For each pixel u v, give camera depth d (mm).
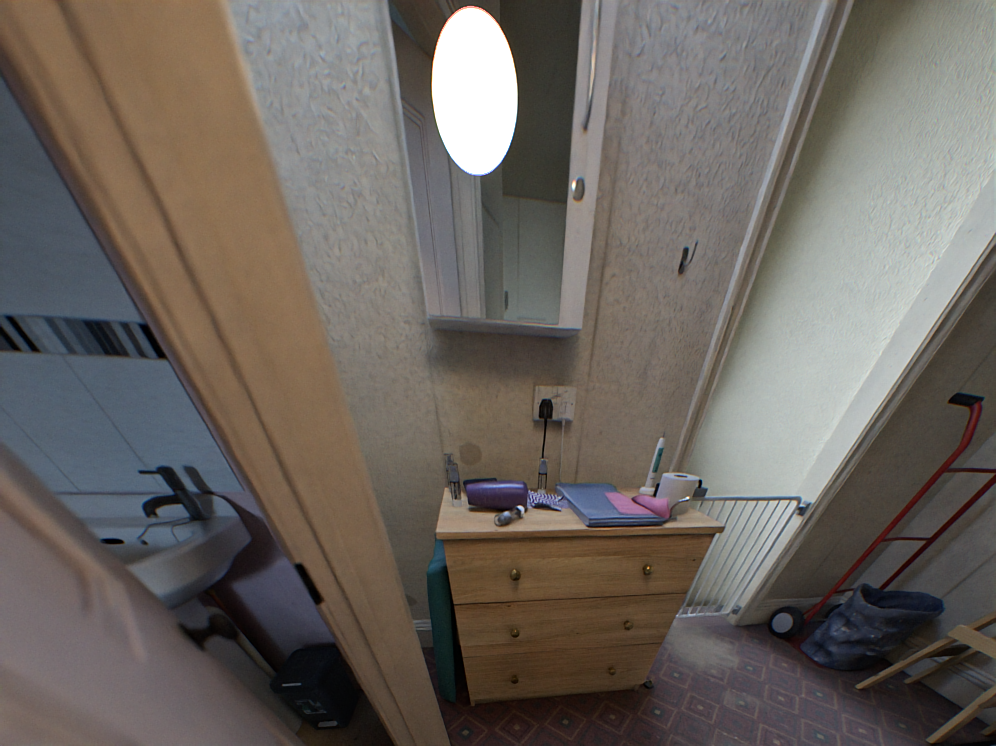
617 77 645
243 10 551
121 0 219
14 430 680
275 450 401
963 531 1419
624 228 785
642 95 663
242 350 332
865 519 1533
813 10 626
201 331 318
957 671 1461
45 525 256
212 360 333
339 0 557
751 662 1674
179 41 236
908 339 1079
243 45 571
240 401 361
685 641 1802
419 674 790
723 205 783
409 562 1338
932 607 1447
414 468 1091
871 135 1201
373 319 831
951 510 1449
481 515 888
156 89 242
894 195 1153
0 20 208
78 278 555
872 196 1213
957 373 1132
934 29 1028
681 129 698
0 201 495
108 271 555
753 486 1835
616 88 653
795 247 1500
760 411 1751
